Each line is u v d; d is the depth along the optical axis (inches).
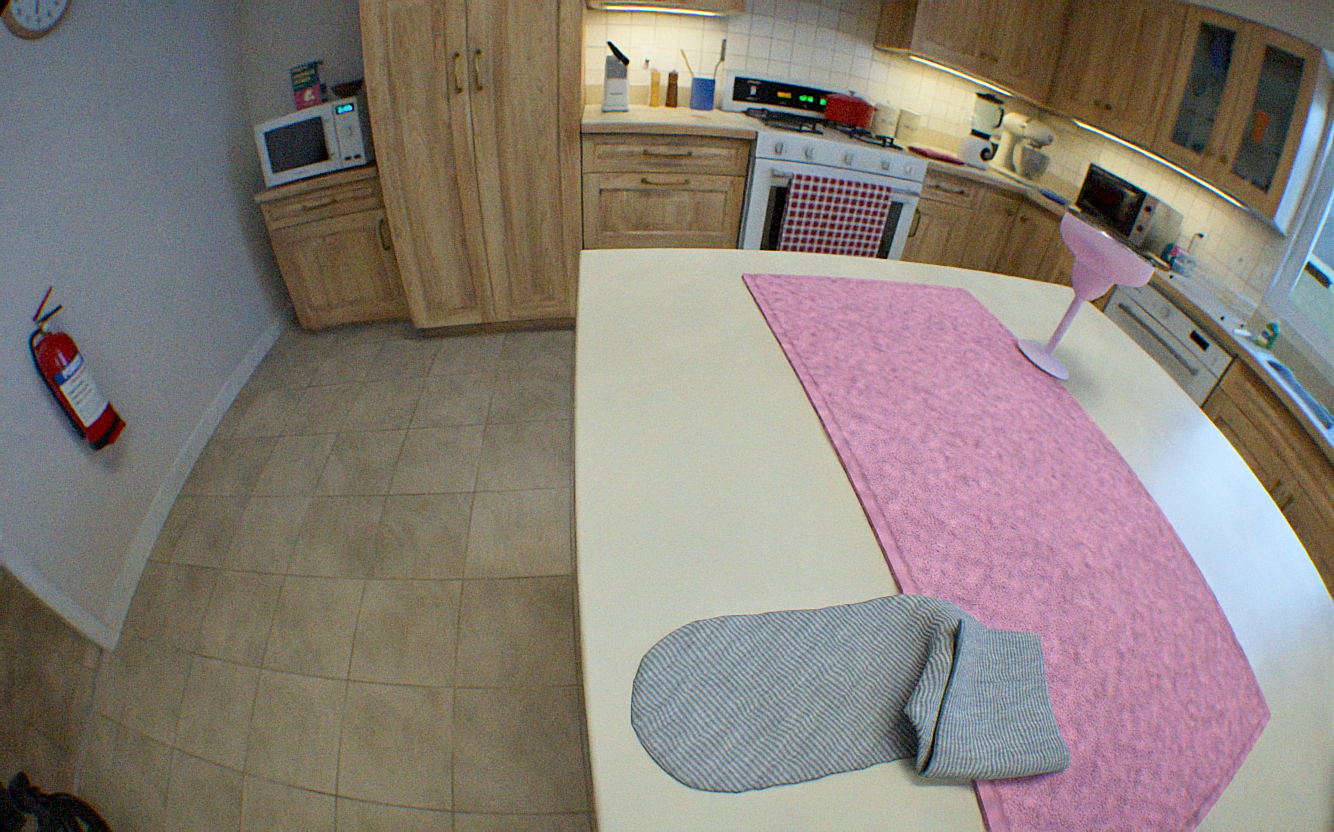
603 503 10.85
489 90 48.86
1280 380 26.68
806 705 7.52
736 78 69.19
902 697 7.57
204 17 31.65
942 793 6.14
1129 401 16.51
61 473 22.54
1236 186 31.63
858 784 6.45
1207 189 42.29
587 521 10.44
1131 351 20.86
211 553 39.99
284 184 54.61
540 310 73.69
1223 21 20.77
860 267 22.58
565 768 32.54
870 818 5.95
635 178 61.51
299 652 35.00
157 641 29.26
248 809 21.35
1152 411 16.18
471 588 44.35
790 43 67.49
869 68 71.44
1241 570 9.10
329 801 25.24
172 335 44.51
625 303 17.66
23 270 14.73
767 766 6.66
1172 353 42.96
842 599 9.37
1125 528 10.67
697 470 11.83
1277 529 10.40
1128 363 19.53
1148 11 33.55
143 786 16.66
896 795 6.23
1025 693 7.11
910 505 11.18
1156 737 5.79
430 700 35.01
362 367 69.26
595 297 17.88
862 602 9.32
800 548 10.30
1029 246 70.66
